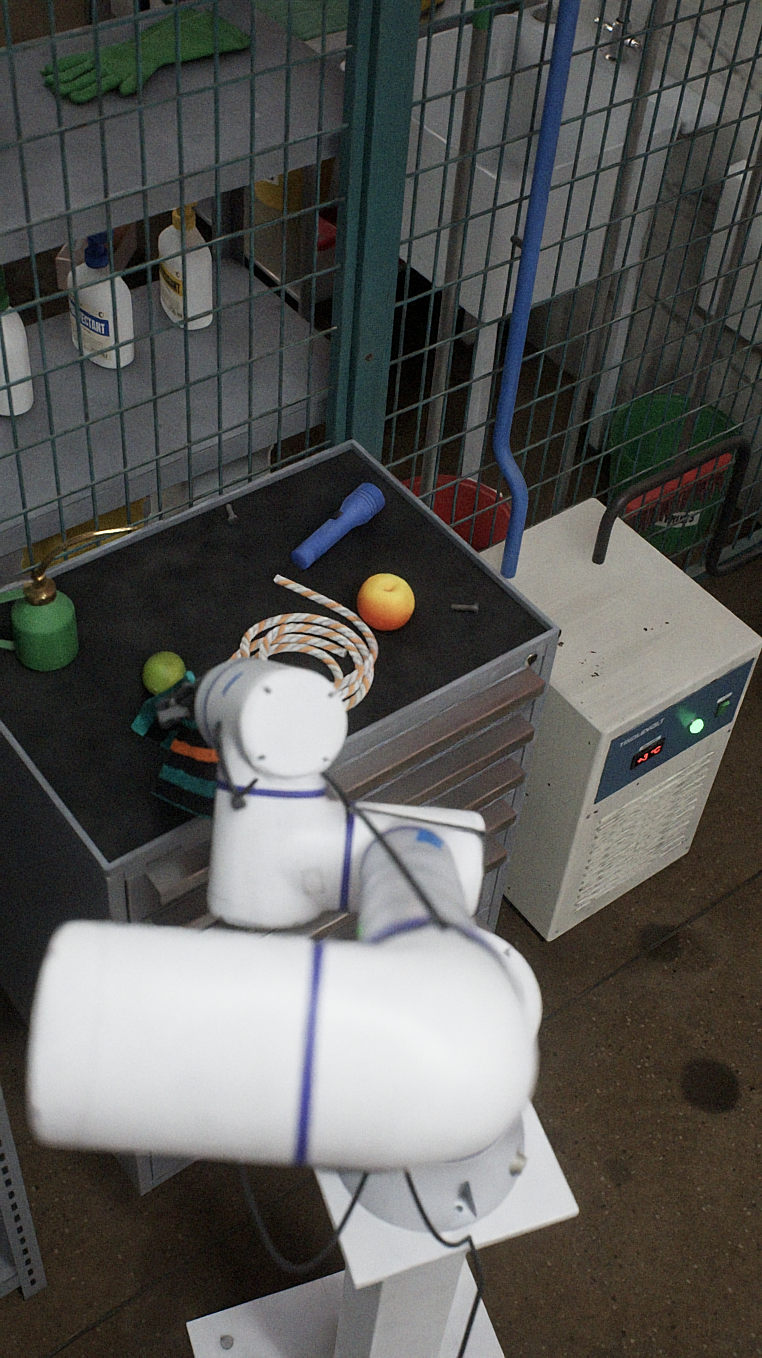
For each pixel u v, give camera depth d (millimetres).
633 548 2673
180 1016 809
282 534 2139
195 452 2224
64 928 853
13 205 1825
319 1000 818
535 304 2403
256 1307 2375
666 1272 2466
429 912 946
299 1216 2487
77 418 2255
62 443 2216
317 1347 2341
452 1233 1548
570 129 3459
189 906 1875
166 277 2378
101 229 1872
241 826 1387
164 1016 809
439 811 1423
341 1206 1559
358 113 1925
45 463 2185
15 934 2306
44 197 1841
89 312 2274
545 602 2571
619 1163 2584
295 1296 2390
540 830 2674
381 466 2233
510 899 2871
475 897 1394
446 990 832
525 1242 2483
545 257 3207
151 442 2231
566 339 2519
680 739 2585
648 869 2900
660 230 3549
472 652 2014
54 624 1894
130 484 2180
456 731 1966
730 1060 2725
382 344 2208
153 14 1670
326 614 2042
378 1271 1518
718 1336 2404
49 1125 817
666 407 2845
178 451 2121
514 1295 2426
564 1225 2506
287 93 1853
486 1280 2438
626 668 2483
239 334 2417
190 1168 2529
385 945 920
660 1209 2535
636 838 2745
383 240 2075
